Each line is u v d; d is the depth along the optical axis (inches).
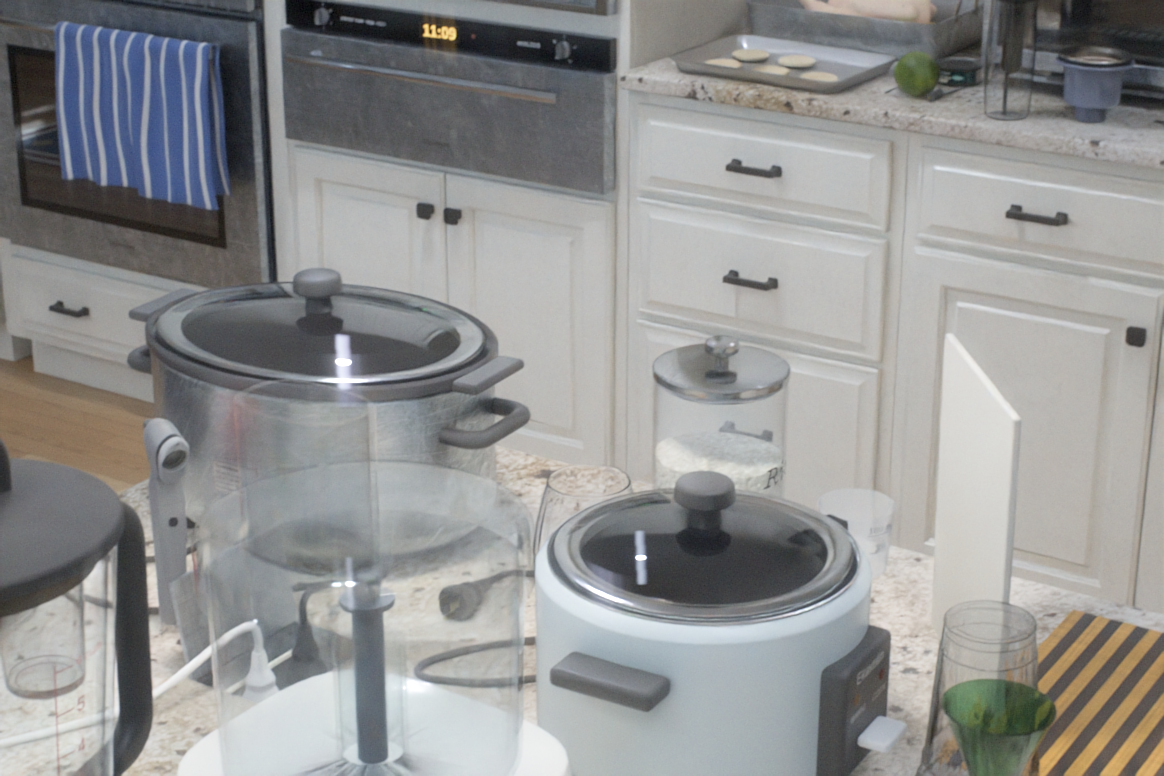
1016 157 135.61
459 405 74.06
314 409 72.69
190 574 68.79
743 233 147.22
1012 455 62.33
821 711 59.81
